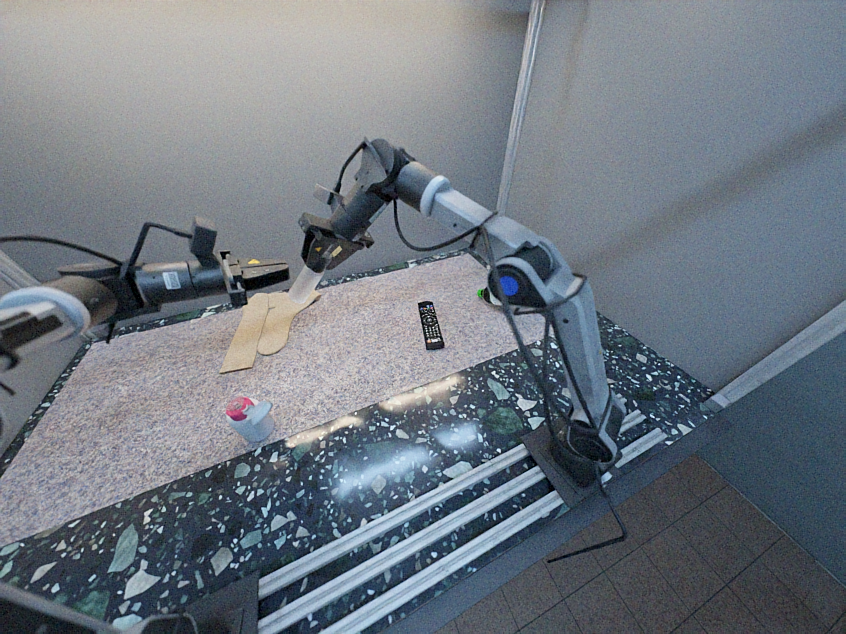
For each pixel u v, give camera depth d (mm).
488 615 932
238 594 368
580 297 304
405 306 876
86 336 777
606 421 380
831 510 951
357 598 381
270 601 380
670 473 1257
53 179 584
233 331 800
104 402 625
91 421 590
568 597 961
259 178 730
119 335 796
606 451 372
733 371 579
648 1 537
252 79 611
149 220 692
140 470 513
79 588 393
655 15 533
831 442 910
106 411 608
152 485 493
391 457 525
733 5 444
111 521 454
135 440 557
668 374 661
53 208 611
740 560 1027
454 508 460
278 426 575
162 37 527
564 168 809
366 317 838
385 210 929
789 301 480
